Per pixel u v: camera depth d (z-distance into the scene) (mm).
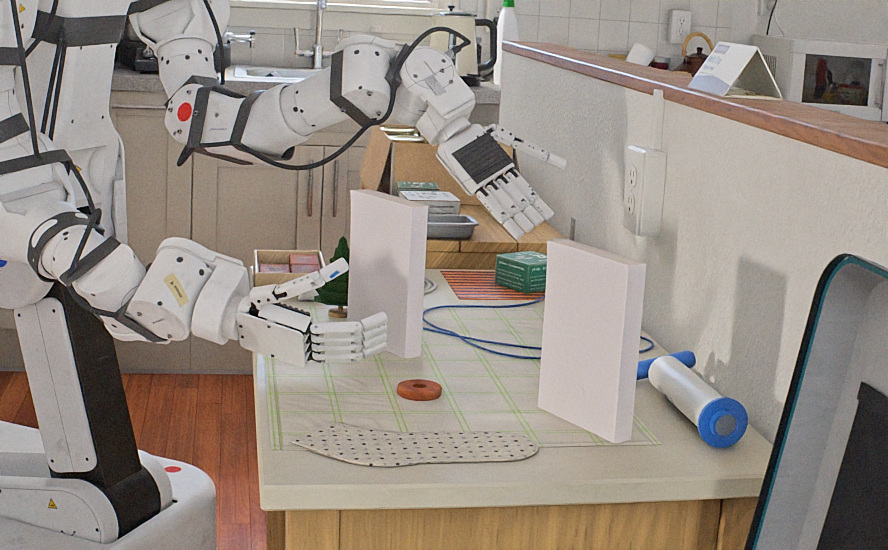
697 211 1609
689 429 1365
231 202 3718
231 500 2927
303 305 1775
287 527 1179
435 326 1701
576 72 2193
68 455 1864
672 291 1692
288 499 1140
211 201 3696
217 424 3423
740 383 1457
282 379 1440
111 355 1921
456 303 1846
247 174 3713
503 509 1222
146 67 3644
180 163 1902
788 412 1111
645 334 1743
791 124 1331
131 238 3671
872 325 1080
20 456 2038
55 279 1579
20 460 2040
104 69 1840
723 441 1313
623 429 1308
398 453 1232
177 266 1438
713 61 1656
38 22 1744
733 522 1275
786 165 1350
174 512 1956
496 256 1968
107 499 1849
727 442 1315
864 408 1063
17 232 1548
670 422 1384
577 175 2172
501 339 1670
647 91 1802
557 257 1363
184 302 1424
